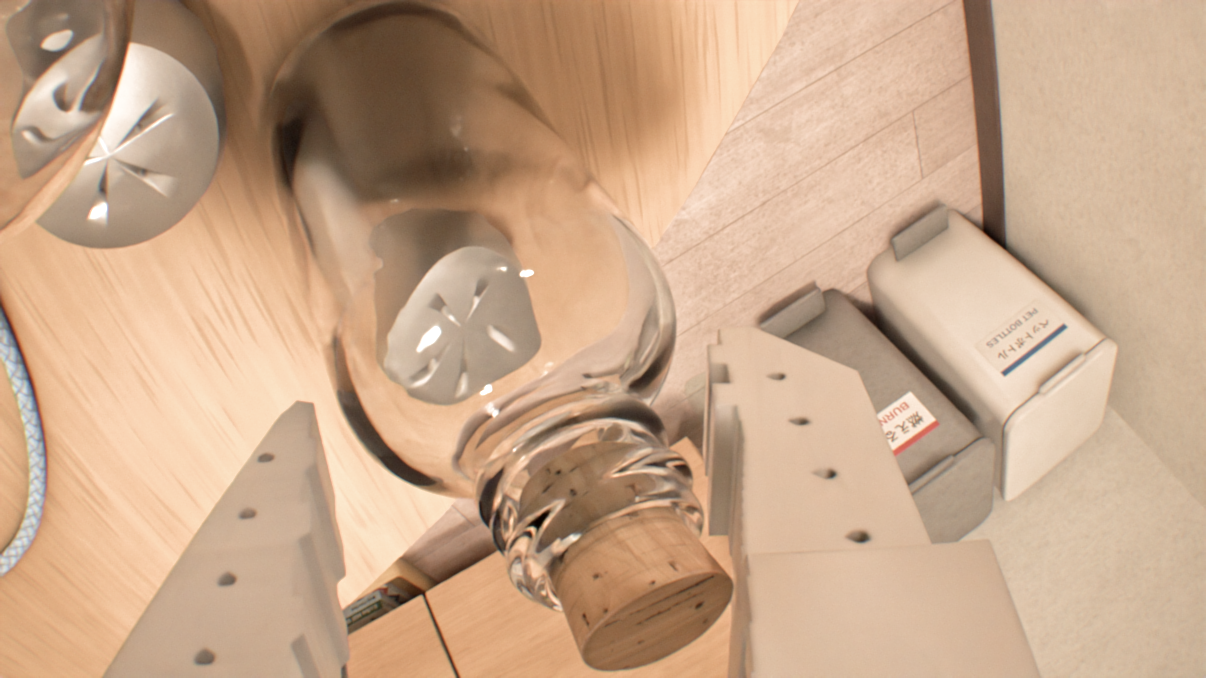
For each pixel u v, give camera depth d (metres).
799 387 0.100
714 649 1.096
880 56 1.220
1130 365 1.331
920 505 1.216
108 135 0.108
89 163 0.109
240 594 0.069
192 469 0.176
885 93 1.268
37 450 0.149
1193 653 1.144
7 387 0.142
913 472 1.217
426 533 1.410
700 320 1.385
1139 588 1.250
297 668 0.064
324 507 0.091
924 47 1.247
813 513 0.078
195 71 0.112
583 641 0.075
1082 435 1.394
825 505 0.079
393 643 1.231
